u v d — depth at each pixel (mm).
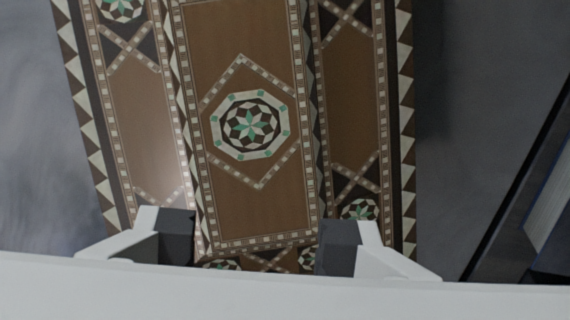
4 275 150
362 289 160
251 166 327
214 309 148
